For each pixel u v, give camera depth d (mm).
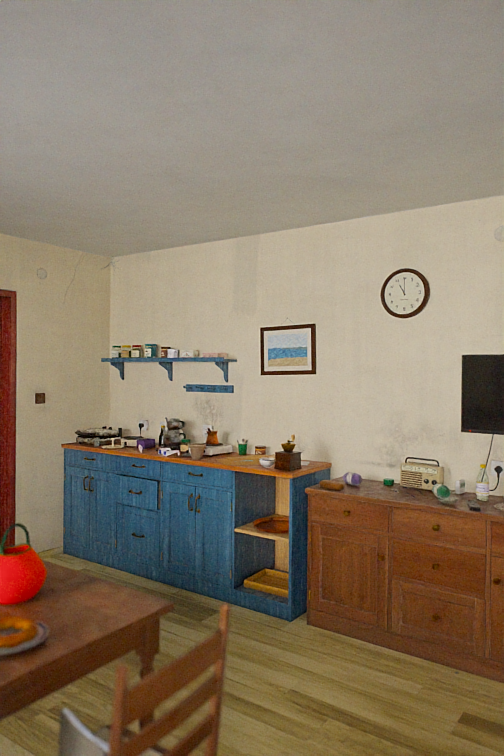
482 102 2071
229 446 4084
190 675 1286
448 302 3314
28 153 2600
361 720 2420
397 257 3489
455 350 3292
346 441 3688
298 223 3772
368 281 3597
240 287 4171
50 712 2457
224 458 3876
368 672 2808
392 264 3508
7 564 1741
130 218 3693
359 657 2954
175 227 3914
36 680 1442
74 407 4683
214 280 4311
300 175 2857
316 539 3287
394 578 3021
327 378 3766
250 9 1550
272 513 3952
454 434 3297
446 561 2864
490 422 3104
